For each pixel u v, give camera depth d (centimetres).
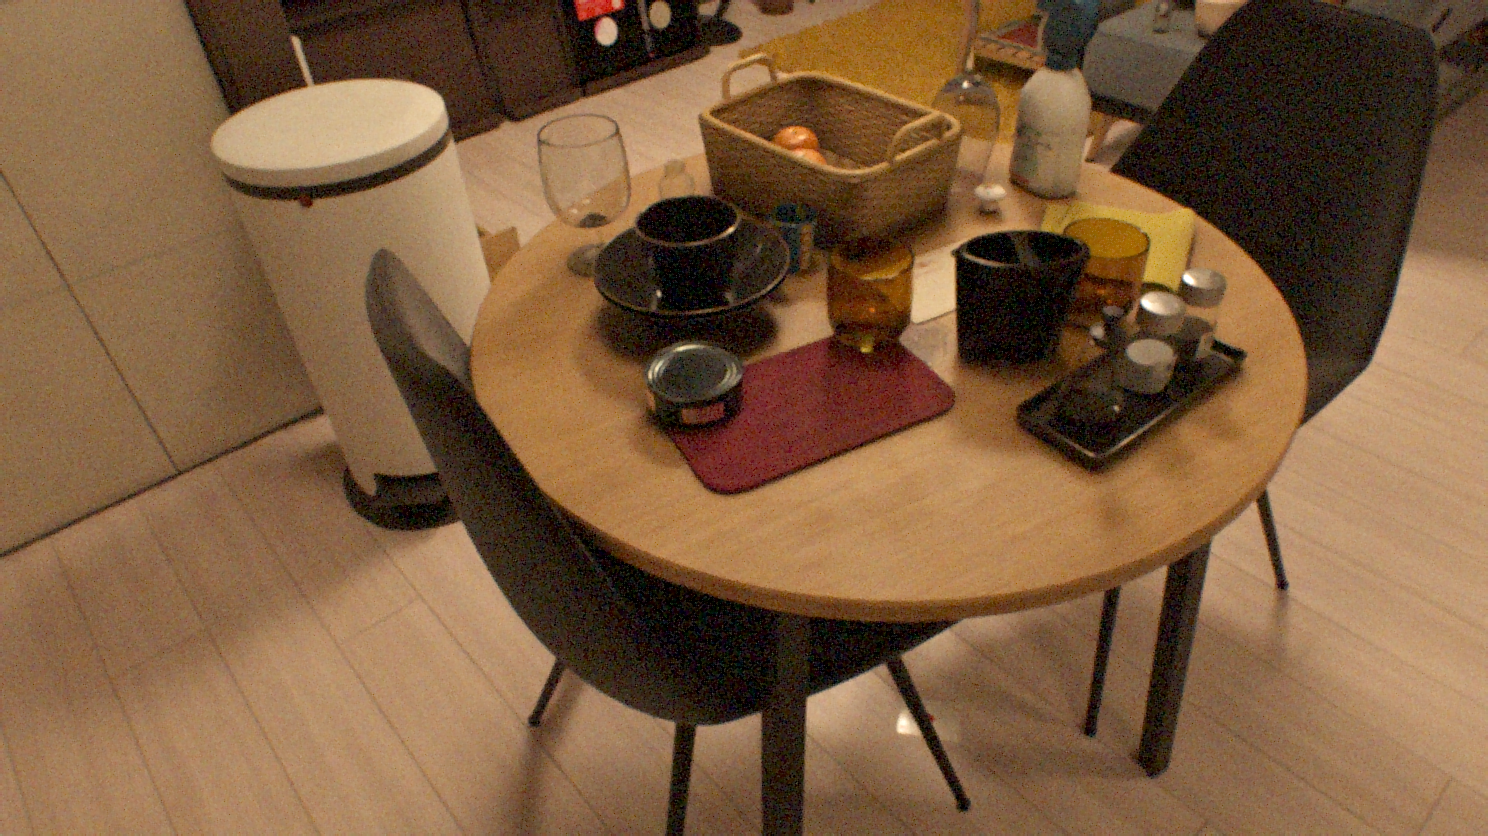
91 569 168.6
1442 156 270.3
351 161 134.0
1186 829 124.0
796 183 99.6
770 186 103.4
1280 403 79.0
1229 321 88.5
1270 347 85.1
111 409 172.1
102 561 170.0
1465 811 124.2
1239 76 125.6
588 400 83.4
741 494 73.4
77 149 150.6
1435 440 179.2
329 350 153.5
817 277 97.7
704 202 91.1
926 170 100.3
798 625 74.7
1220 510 69.9
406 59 294.0
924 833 125.1
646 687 79.0
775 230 95.6
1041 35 102.8
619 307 85.7
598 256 91.5
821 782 131.3
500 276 100.6
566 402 83.3
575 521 72.6
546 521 68.0
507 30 311.8
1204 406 79.2
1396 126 111.4
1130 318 89.5
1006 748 134.0
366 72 287.6
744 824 127.1
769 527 70.6
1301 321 125.2
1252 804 126.2
